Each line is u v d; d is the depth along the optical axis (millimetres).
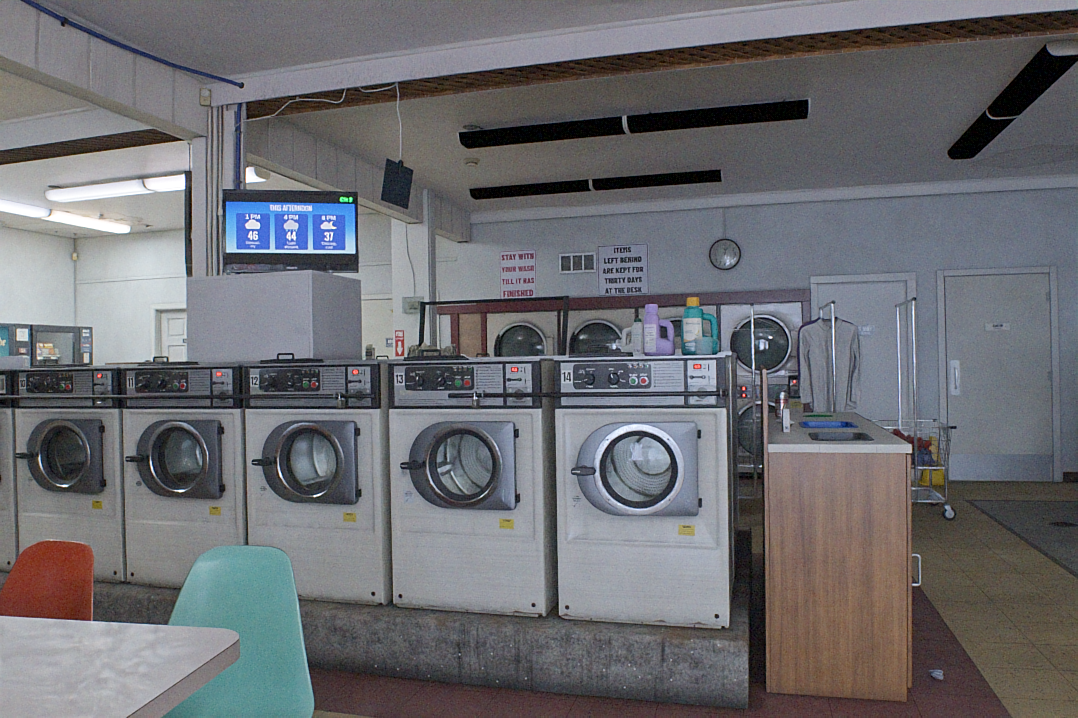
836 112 5506
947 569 4553
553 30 4066
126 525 3685
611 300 8597
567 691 2986
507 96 5092
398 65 4320
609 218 8646
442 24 3969
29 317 9876
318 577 3412
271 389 3478
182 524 3602
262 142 5213
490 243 9007
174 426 3582
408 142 6110
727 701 2830
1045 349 7497
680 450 2973
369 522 3361
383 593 3335
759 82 4890
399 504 3322
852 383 6289
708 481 2989
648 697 2907
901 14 3641
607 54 4013
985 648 3296
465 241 9057
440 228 8199
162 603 3478
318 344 3980
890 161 6919
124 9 3665
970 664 3131
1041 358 7507
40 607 1991
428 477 3248
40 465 3796
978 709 2722
